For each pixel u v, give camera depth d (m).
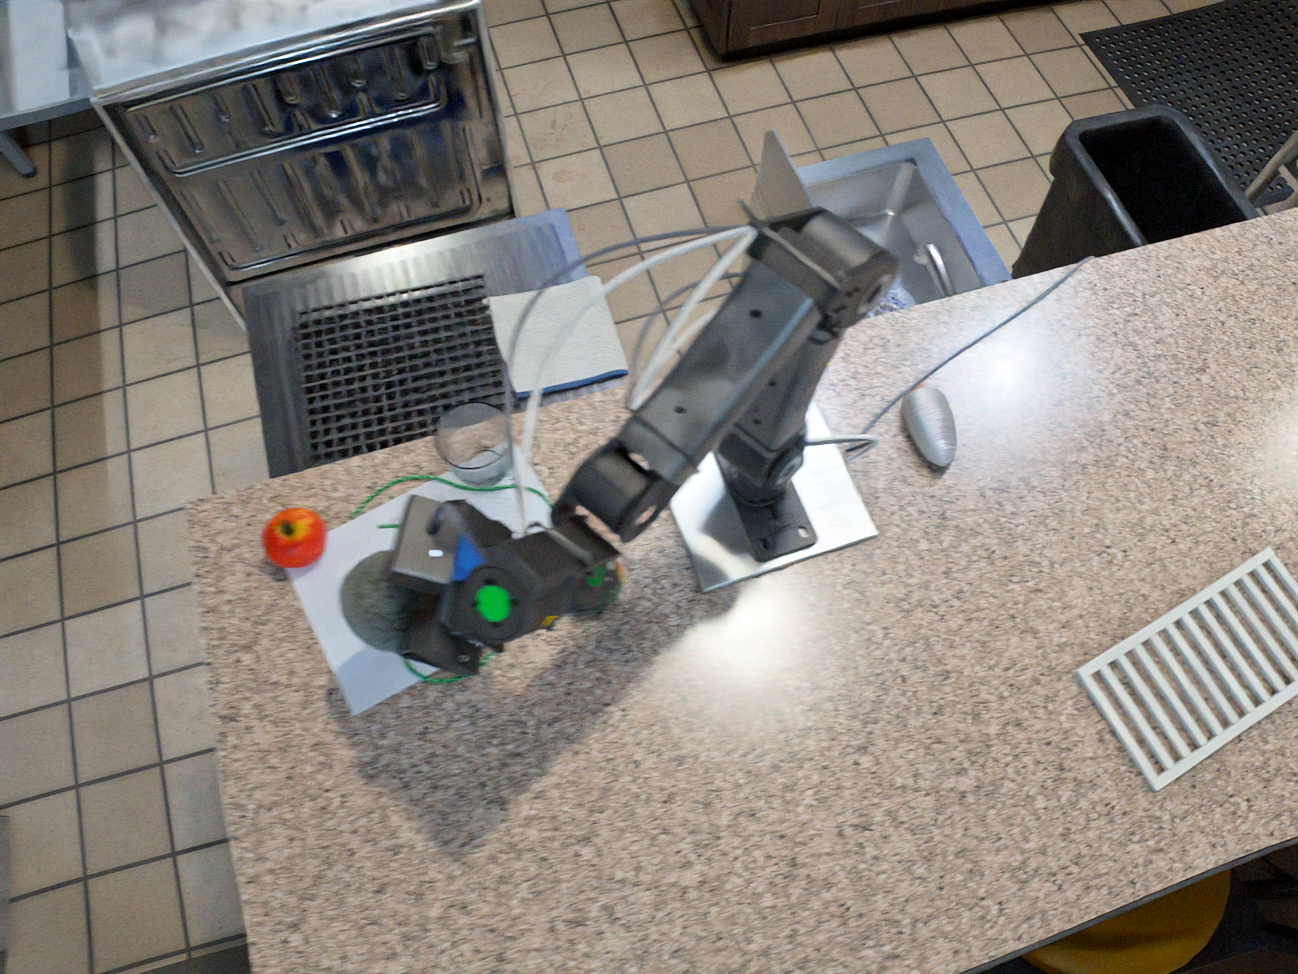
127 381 2.382
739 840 0.916
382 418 1.360
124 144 1.715
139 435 2.315
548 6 2.953
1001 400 1.121
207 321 2.456
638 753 0.952
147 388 2.372
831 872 0.903
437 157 2.019
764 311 0.665
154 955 1.814
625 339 2.423
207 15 1.591
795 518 1.037
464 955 0.873
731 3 2.563
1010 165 2.664
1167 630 0.990
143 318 2.464
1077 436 1.100
